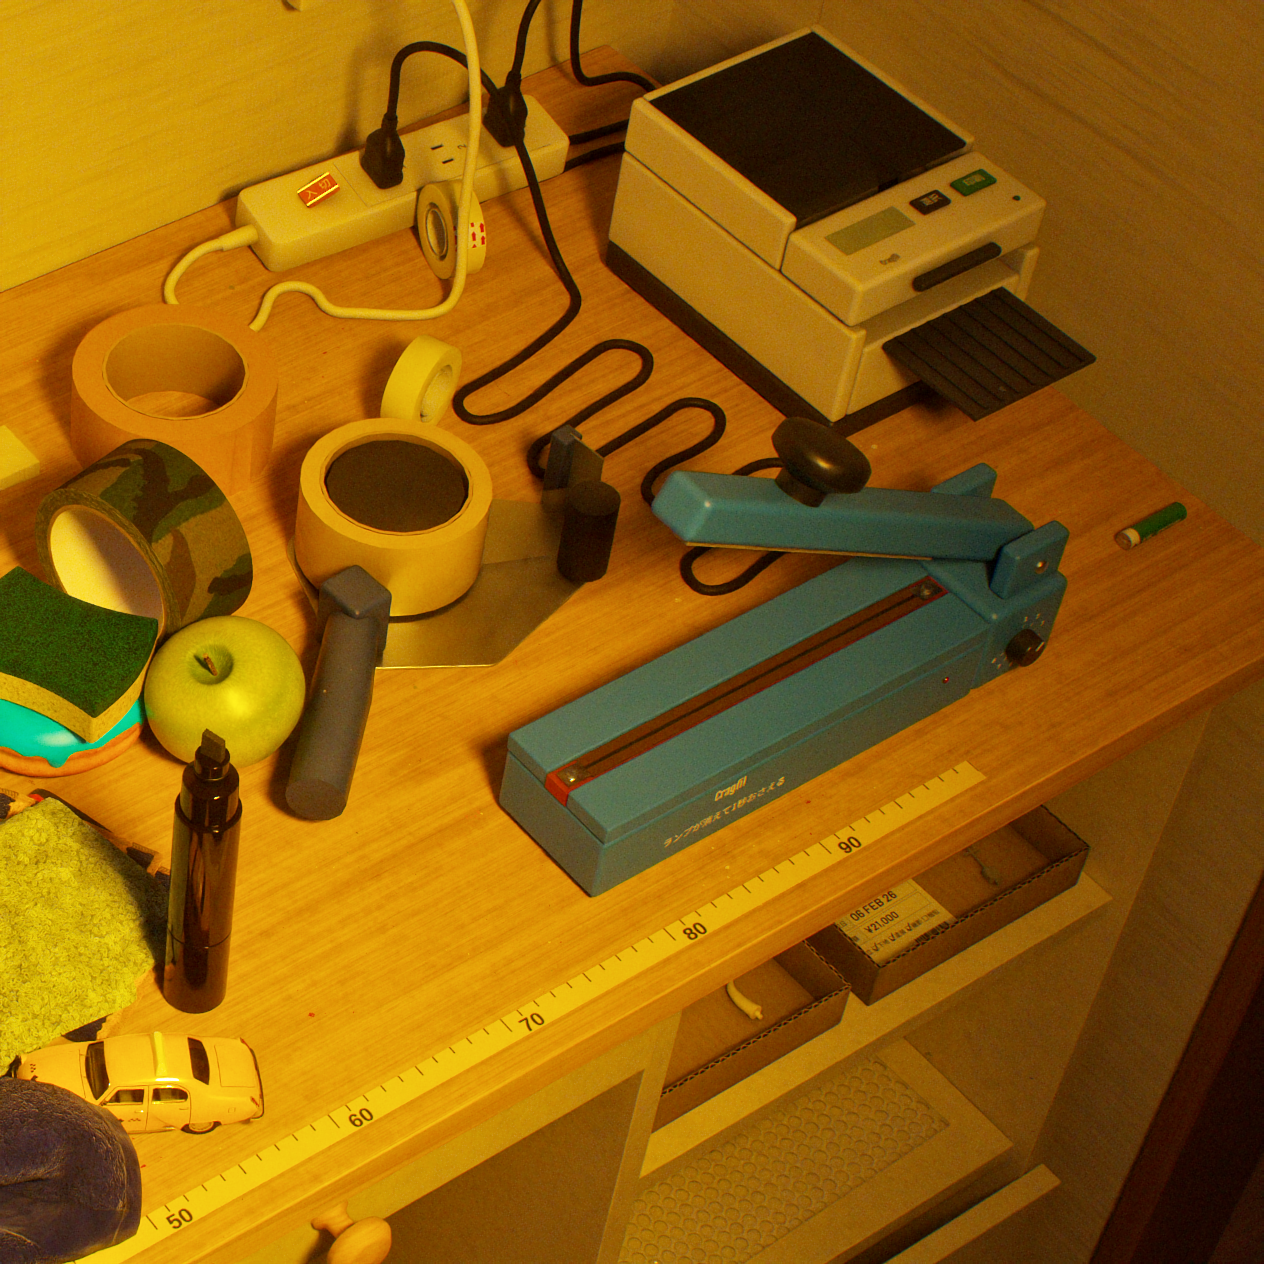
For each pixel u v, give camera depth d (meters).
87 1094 1.419
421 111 1.965
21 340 1.815
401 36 1.910
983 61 1.825
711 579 1.689
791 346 1.744
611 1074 1.574
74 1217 1.376
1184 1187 2.104
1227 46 1.670
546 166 1.901
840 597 1.603
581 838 1.517
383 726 1.613
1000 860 1.908
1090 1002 1.951
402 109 1.953
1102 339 1.831
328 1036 1.478
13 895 1.492
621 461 1.752
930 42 1.856
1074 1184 2.168
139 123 1.827
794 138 1.757
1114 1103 2.097
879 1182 2.051
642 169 1.796
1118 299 1.808
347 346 1.816
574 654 1.650
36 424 1.767
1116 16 1.727
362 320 1.832
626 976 1.504
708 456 1.756
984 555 1.590
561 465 1.693
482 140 1.894
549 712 1.621
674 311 1.822
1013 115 1.822
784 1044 1.797
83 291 1.846
